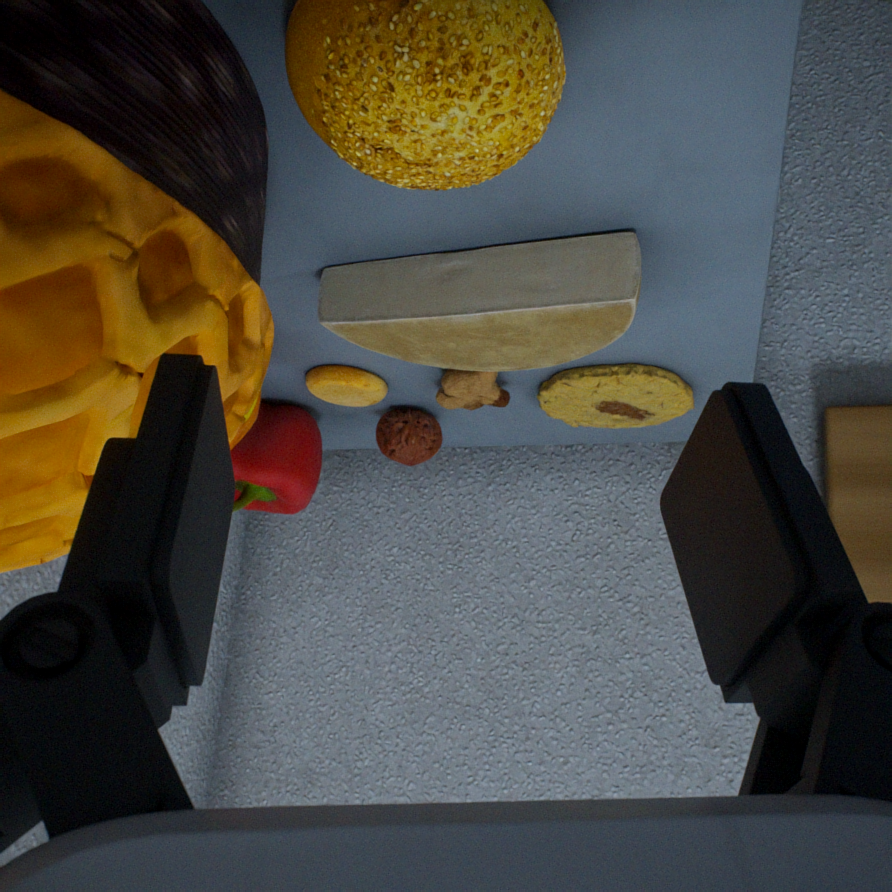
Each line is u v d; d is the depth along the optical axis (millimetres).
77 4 172
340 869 63
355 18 182
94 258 168
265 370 256
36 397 171
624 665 560
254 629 658
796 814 71
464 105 192
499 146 206
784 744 106
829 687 90
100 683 78
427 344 349
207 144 205
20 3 163
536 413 515
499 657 589
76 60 169
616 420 482
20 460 180
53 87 164
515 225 302
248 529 685
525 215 295
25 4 163
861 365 562
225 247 201
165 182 188
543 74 195
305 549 663
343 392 470
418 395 497
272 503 535
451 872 64
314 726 620
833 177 604
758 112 233
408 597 623
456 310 315
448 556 622
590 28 207
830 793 79
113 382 179
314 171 278
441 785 578
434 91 188
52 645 82
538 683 575
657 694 548
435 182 222
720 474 117
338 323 335
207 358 206
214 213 206
